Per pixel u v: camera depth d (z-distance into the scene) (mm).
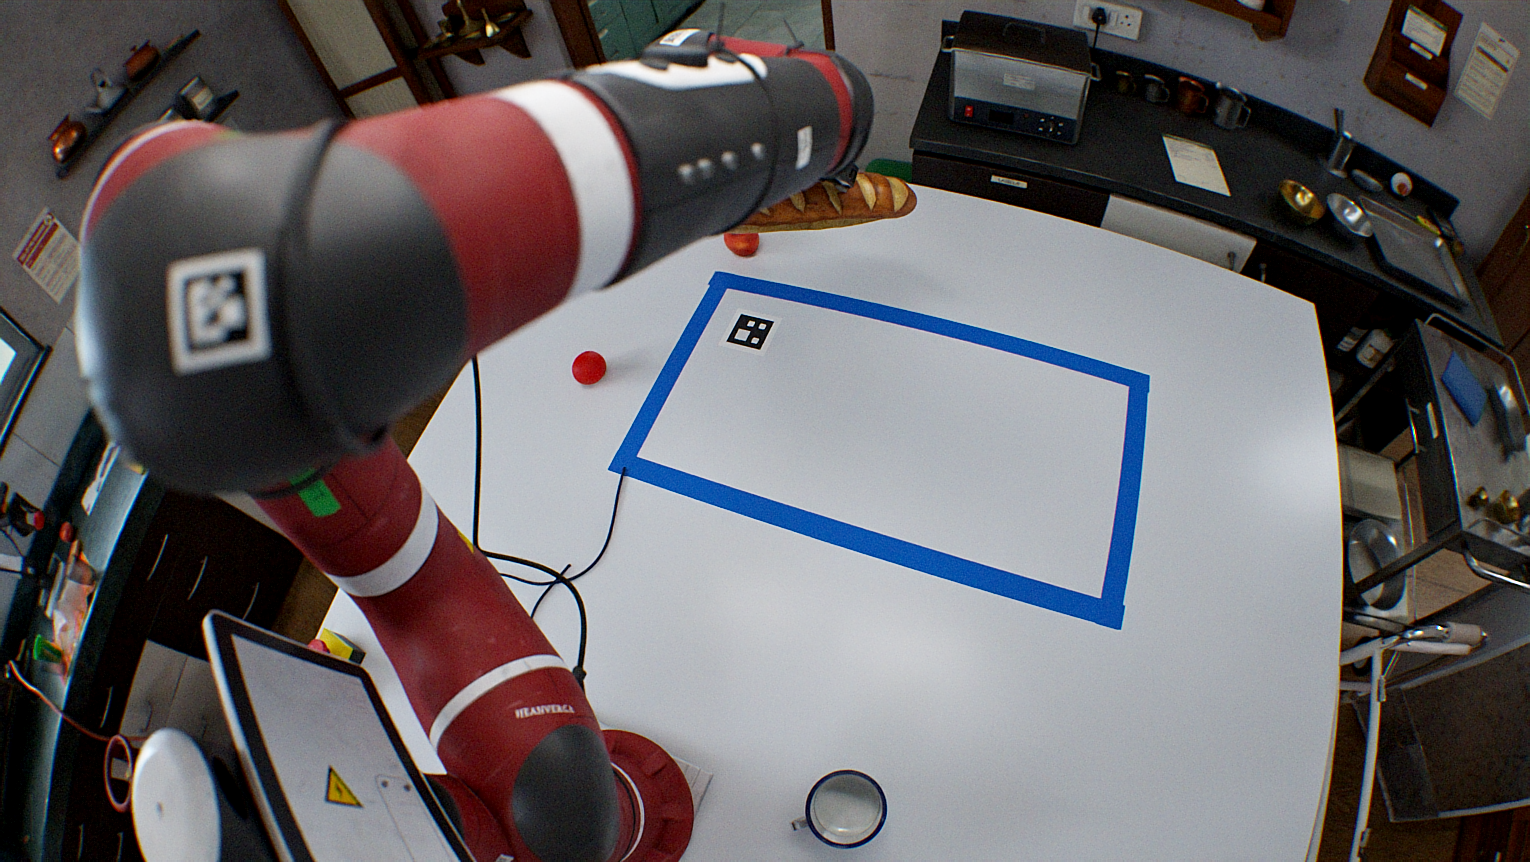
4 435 953
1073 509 796
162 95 1272
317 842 212
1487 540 617
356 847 236
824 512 851
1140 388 867
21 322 973
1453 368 770
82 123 936
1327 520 706
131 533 1201
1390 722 1013
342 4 1580
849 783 676
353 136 134
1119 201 1192
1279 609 667
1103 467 817
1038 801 626
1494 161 735
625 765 654
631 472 924
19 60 591
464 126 156
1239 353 868
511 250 168
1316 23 874
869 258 1064
